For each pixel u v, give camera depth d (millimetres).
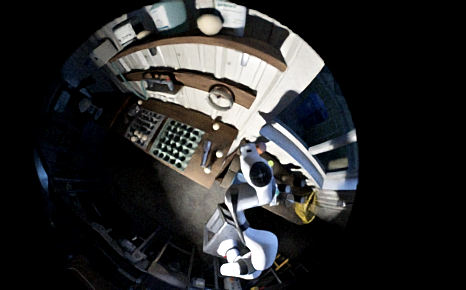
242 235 265
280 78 153
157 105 728
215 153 629
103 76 482
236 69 237
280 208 584
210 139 643
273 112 305
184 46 201
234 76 275
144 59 300
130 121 745
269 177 209
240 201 280
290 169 618
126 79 479
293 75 104
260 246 211
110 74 455
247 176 242
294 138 411
